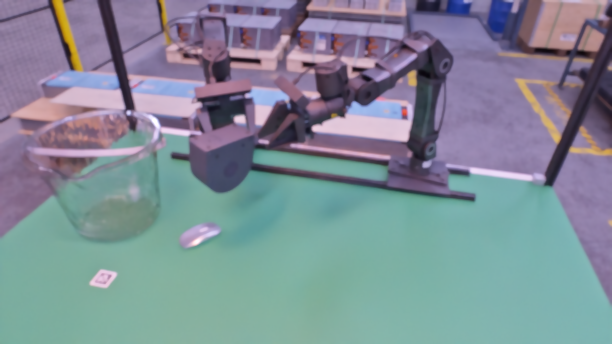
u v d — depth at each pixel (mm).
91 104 2340
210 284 945
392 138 2088
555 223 1155
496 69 4427
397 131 2152
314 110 903
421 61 997
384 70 971
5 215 2256
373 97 972
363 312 891
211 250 1036
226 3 5056
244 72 4175
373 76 960
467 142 3064
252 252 1033
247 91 891
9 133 3017
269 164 1375
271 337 835
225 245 1052
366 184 1277
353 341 832
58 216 1130
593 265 2045
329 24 4326
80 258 1003
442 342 834
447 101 3686
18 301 894
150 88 2564
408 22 6053
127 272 969
